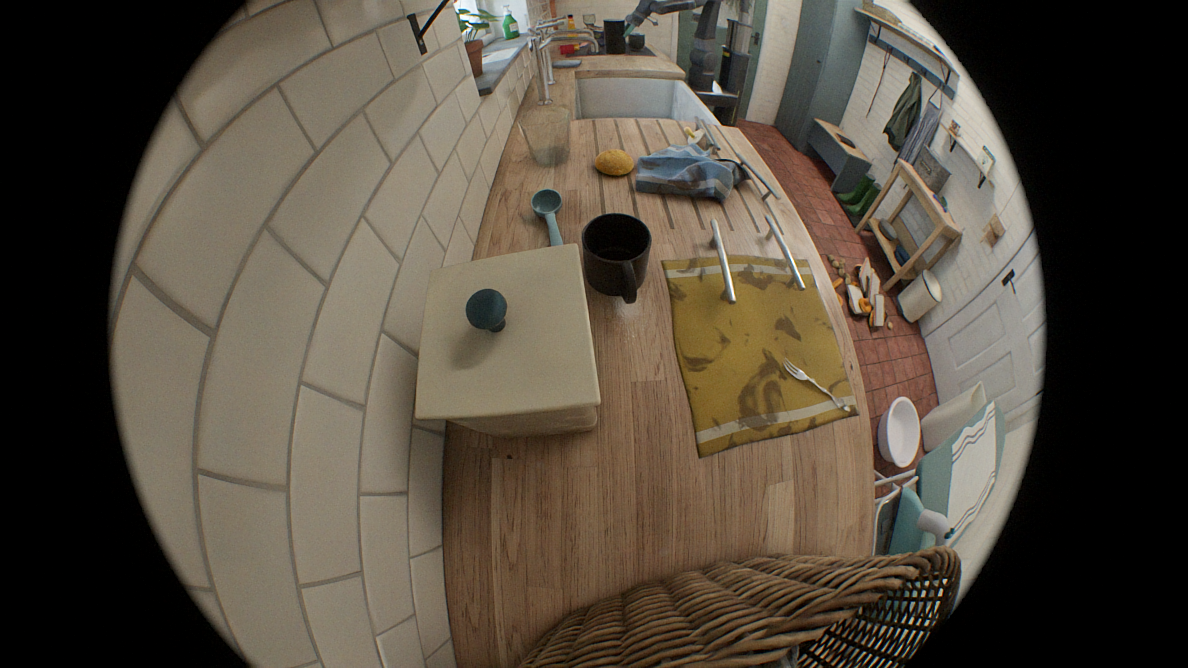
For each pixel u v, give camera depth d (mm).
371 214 218
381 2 113
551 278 228
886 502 249
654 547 276
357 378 205
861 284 1267
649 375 365
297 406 137
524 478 324
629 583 258
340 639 80
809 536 244
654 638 117
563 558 279
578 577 267
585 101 1022
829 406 314
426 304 229
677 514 290
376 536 182
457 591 259
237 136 58
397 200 256
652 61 933
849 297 1348
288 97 85
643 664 90
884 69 647
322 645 59
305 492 124
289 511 104
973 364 588
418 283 309
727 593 158
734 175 472
